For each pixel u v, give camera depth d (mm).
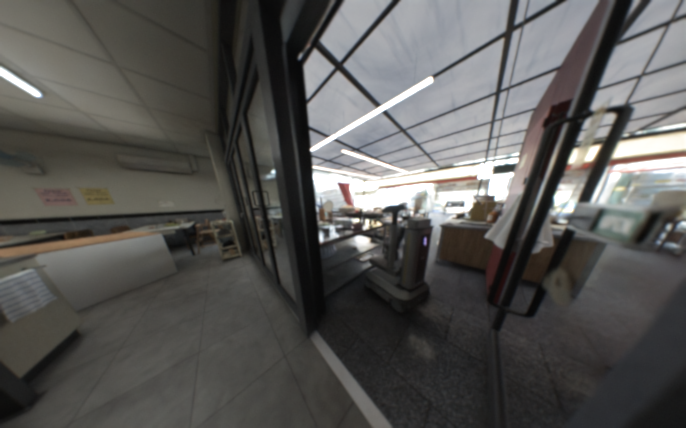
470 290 1285
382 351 791
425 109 1856
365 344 833
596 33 801
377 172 5384
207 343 869
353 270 1526
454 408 569
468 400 590
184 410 587
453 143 2875
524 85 1484
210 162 3150
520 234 809
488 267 1346
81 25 814
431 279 1479
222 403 604
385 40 1079
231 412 577
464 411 560
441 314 1030
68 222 2159
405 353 777
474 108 1836
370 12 923
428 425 528
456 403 582
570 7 899
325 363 741
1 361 584
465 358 744
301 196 769
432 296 1222
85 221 2252
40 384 691
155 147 2507
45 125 1757
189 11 770
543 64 1263
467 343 820
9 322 683
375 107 1818
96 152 2220
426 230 948
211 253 2499
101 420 567
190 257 2337
